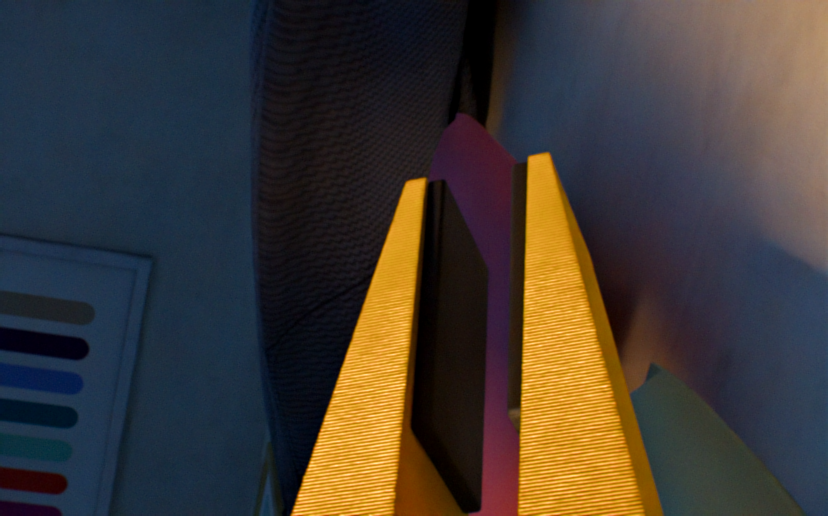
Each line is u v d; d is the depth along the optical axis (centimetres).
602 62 80.7
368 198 102.4
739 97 62.2
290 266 104.4
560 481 12.2
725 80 63.9
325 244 105.0
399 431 13.1
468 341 15.1
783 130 57.6
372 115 100.3
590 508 11.9
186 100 176.0
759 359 56.6
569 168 83.6
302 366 108.1
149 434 190.1
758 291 57.6
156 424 189.8
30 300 180.2
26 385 183.8
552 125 88.1
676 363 64.4
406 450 13.2
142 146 177.1
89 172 177.1
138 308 182.1
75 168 176.7
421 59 97.0
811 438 51.7
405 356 13.7
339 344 107.3
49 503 189.9
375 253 103.3
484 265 16.3
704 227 63.7
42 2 169.5
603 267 75.4
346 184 103.1
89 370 184.5
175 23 172.7
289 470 113.5
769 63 59.8
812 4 56.9
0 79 171.7
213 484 194.0
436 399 13.6
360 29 98.5
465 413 14.5
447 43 96.6
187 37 173.4
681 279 65.3
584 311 13.4
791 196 56.1
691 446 44.2
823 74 55.1
